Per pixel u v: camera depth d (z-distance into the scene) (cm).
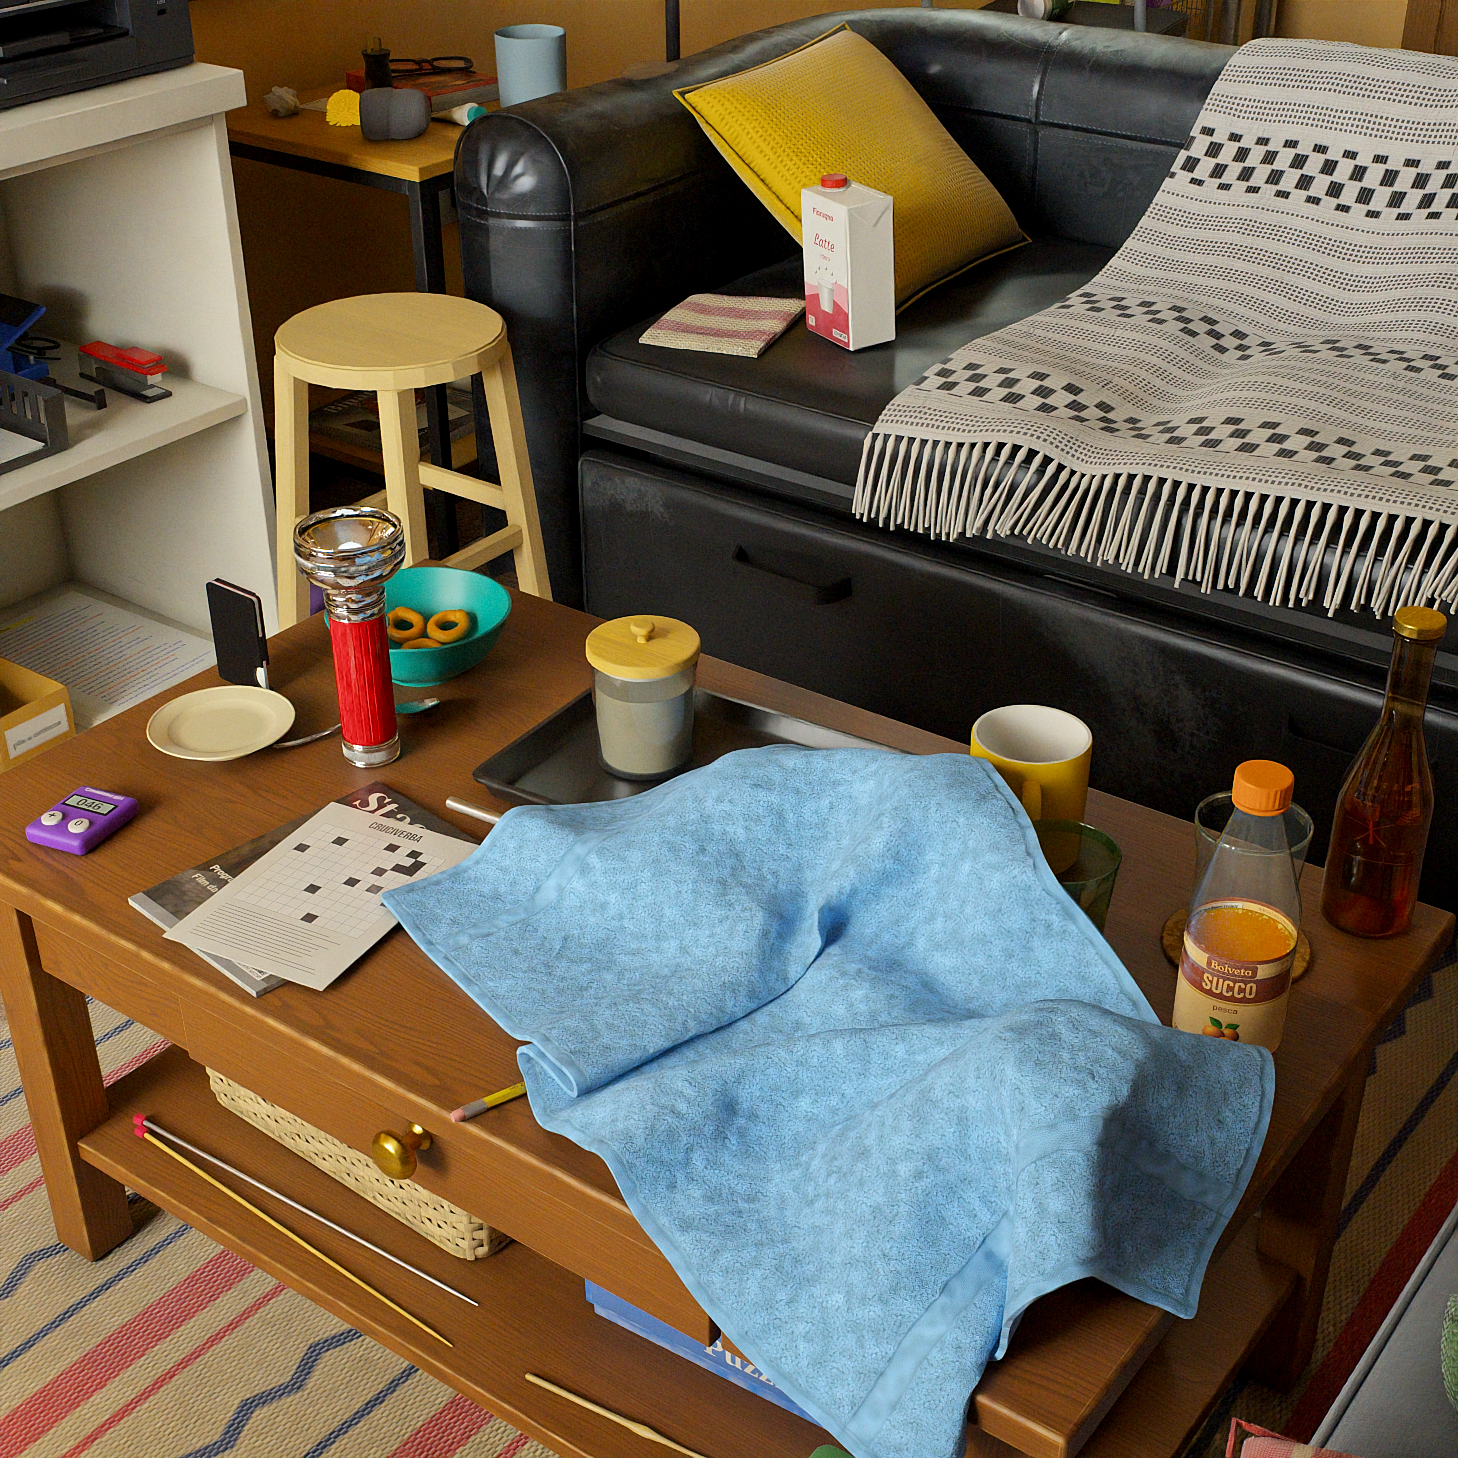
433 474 249.0
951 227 250.6
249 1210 156.1
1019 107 271.0
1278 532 195.2
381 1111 132.7
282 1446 153.0
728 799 139.0
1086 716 216.0
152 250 232.9
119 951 137.1
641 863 136.8
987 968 128.2
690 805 139.5
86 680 246.5
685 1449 136.3
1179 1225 109.2
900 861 132.0
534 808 143.2
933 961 130.4
